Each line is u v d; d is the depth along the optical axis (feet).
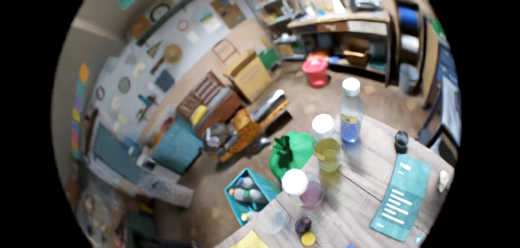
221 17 5.907
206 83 6.725
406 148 0.533
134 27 3.021
